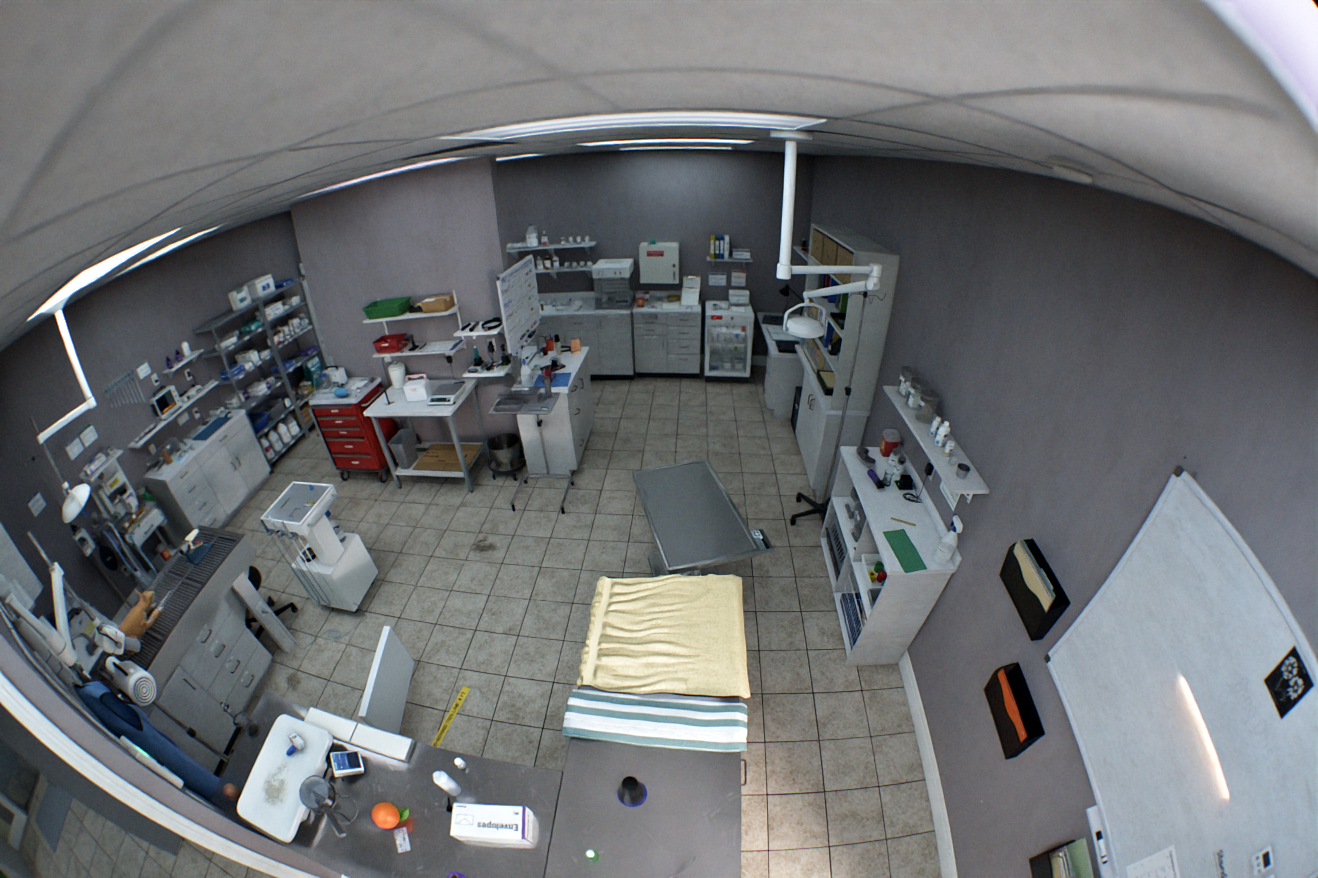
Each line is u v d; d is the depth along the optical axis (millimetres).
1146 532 905
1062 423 1352
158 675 1504
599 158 4867
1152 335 874
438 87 510
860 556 2697
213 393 3849
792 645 2817
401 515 3908
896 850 1682
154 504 2754
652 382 5876
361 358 4050
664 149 4763
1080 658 1115
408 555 3509
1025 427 1589
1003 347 1725
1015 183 1445
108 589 2374
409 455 4129
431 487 4236
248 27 144
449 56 371
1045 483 1451
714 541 2635
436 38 303
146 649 1666
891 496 2575
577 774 1412
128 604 2421
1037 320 1465
